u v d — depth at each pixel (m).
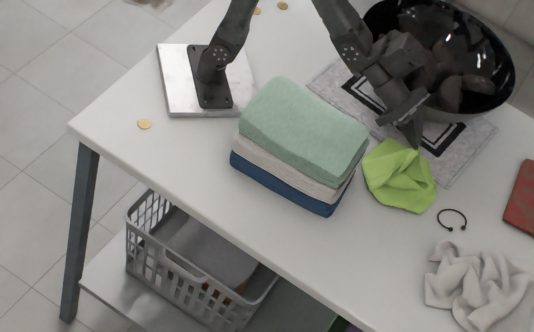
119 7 3.215
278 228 1.676
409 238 1.743
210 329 2.211
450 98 1.912
